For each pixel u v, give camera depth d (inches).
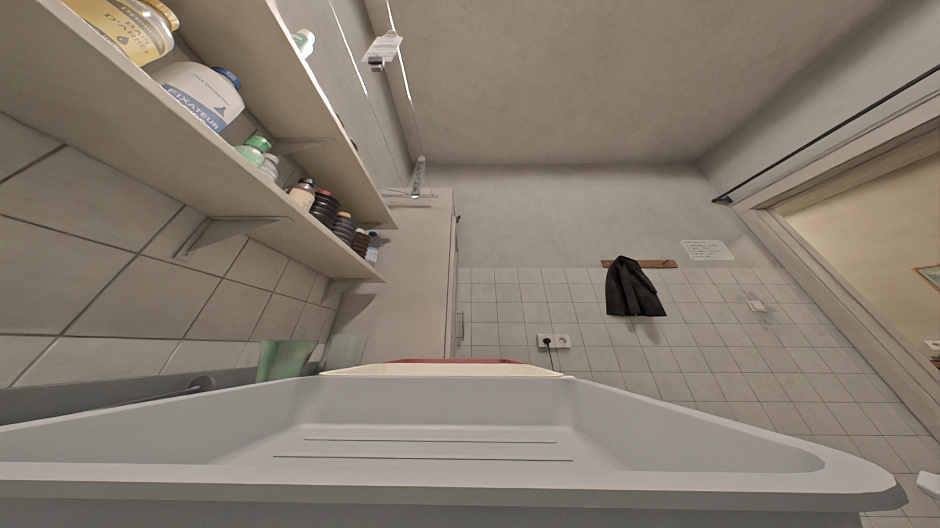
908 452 42.14
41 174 11.72
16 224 11.07
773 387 47.97
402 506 2.68
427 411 10.72
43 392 11.37
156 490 2.53
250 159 16.29
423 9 49.56
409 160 85.87
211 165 13.74
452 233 47.20
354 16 44.03
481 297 59.49
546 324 55.53
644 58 57.75
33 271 11.51
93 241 13.40
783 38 53.92
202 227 18.58
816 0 48.02
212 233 18.53
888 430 43.92
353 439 8.97
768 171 67.51
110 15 9.78
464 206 77.79
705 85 63.61
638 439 6.61
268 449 8.15
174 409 6.42
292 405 10.37
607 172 87.36
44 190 11.80
